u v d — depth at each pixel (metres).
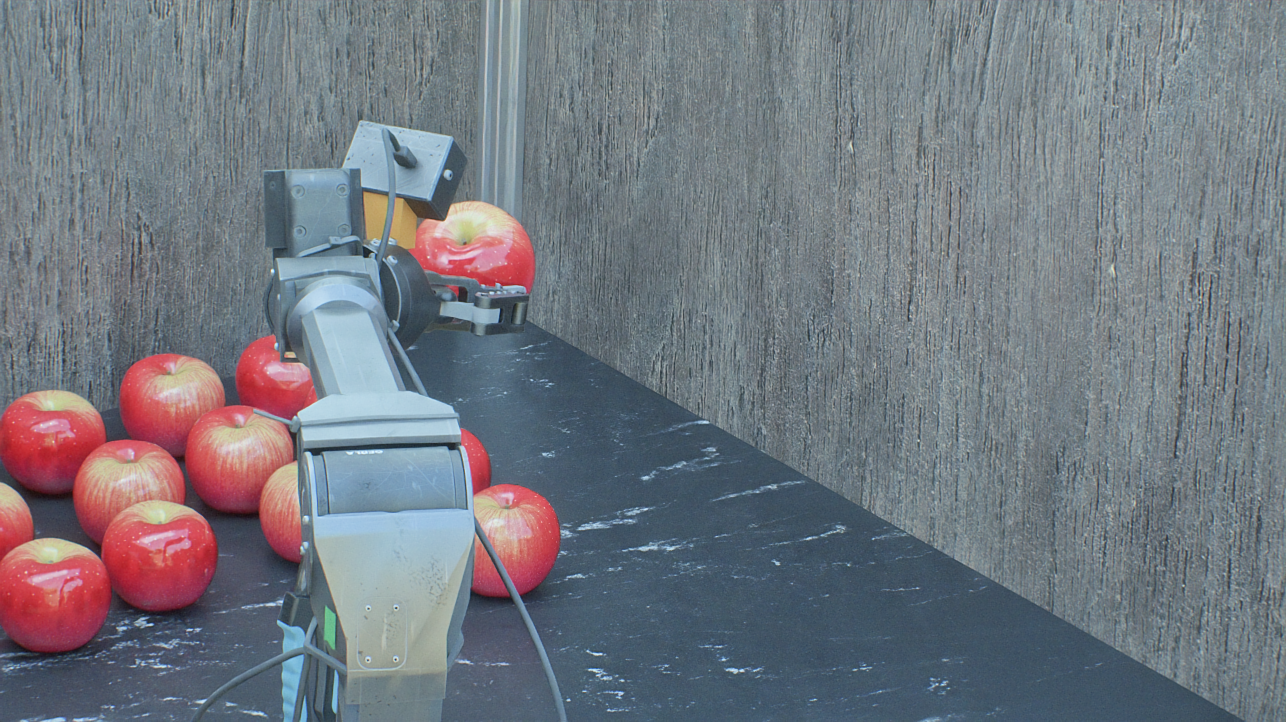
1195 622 2.416
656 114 2.763
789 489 2.699
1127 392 2.414
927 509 2.615
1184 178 2.322
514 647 2.446
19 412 2.599
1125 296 2.393
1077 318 2.436
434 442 1.733
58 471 2.596
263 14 2.727
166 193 2.730
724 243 2.733
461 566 1.701
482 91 2.894
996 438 2.534
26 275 2.672
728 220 2.722
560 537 2.510
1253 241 2.286
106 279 2.723
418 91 2.858
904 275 2.571
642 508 2.656
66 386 2.736
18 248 2.658
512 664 2.424
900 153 2.542
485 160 2.919
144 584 2.433
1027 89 2.420
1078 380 2.450
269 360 2.709
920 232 2.546
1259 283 2.291
